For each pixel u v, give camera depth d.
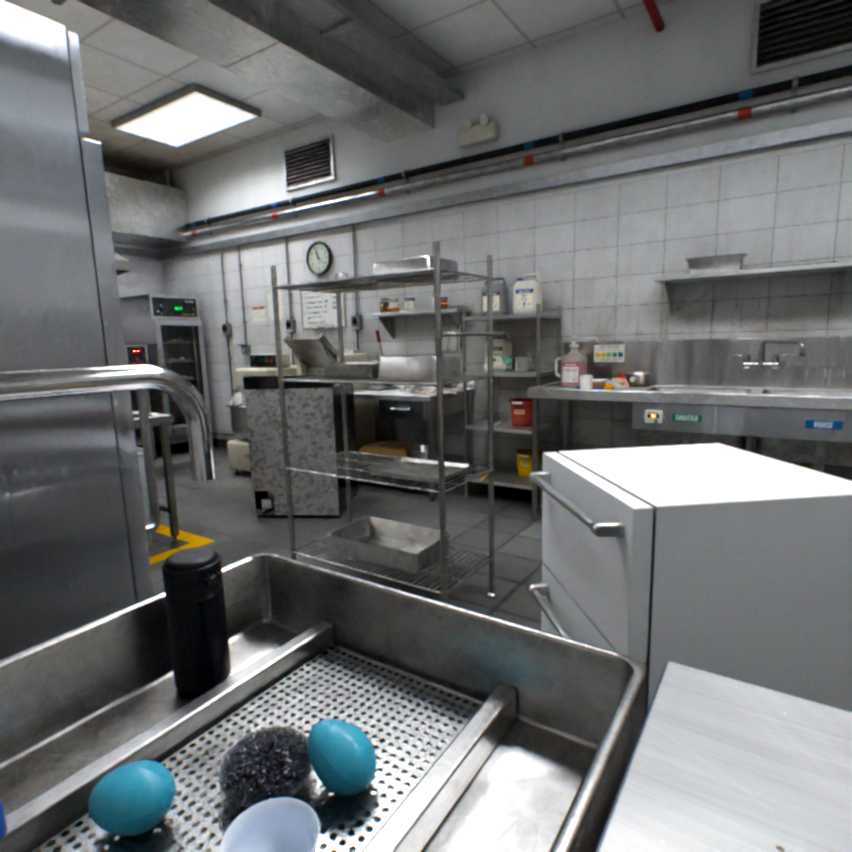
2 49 0.906
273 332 5.714
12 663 0.611
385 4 3.264
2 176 0.918
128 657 0.722
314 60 3.236
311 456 3.688
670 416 3.035
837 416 2.619
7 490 0.955
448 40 3.676
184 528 3.636
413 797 0.505
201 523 3.729
